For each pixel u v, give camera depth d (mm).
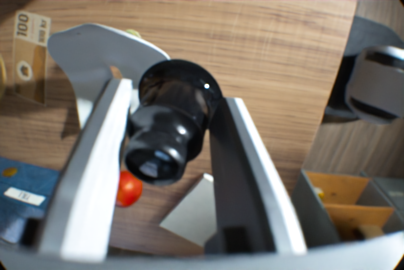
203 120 79
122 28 242
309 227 1023
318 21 220
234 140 64
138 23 238
